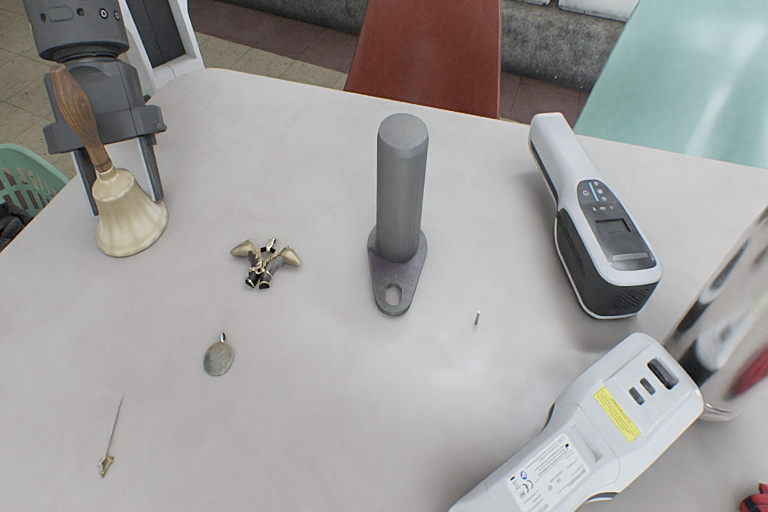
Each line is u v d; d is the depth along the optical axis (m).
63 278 0.446
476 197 0.515
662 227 0.483
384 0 0.899
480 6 0.825
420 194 0.402
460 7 0.849
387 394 0.369
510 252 0.463
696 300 0.329
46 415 0.361
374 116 0.616
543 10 2.039
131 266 0.455
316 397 0.368
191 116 0.619
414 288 0.428
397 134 0.372
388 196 0.396
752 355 0.291
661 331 0.404
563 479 0.284
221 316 0.417
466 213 0.499
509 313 0.417
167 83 0.674
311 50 2.344
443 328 0.408
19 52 2.353
